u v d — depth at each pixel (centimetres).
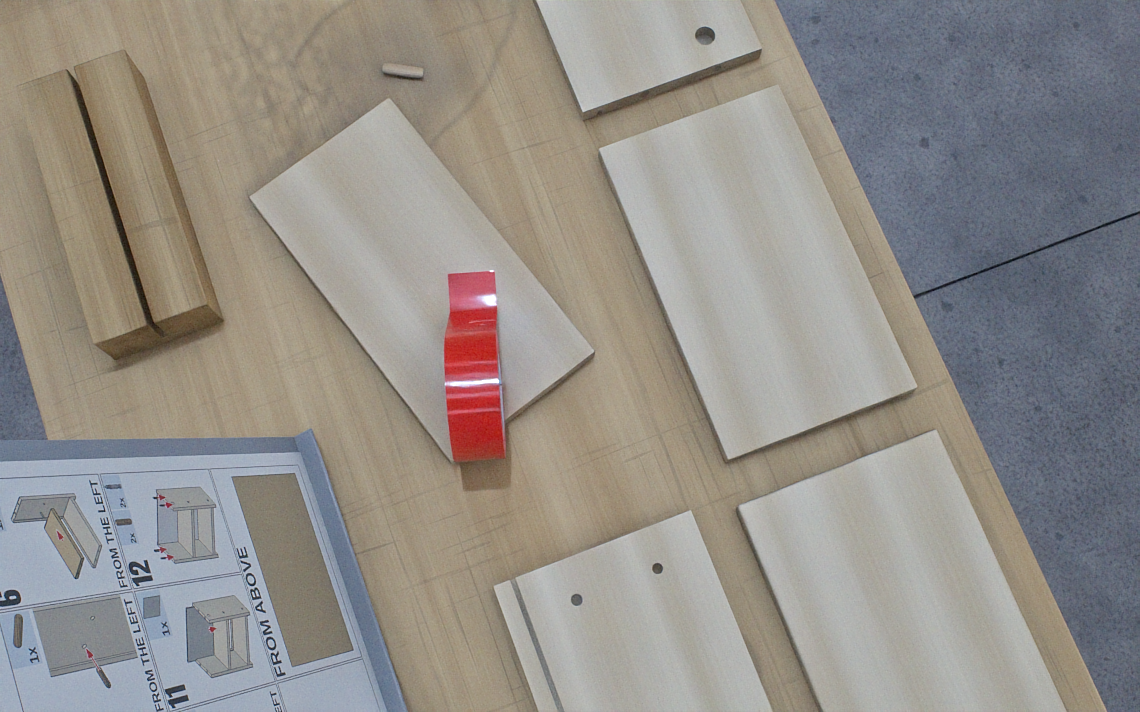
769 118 90.4
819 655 81.4
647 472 85.9
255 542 77.3
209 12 94.5
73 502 66.3
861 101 178.8
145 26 94.3
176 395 87.5
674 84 92.1
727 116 90.5
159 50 93.8
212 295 87.6
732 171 89.5
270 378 87.7
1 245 90.2
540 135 91.9
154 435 86.8
